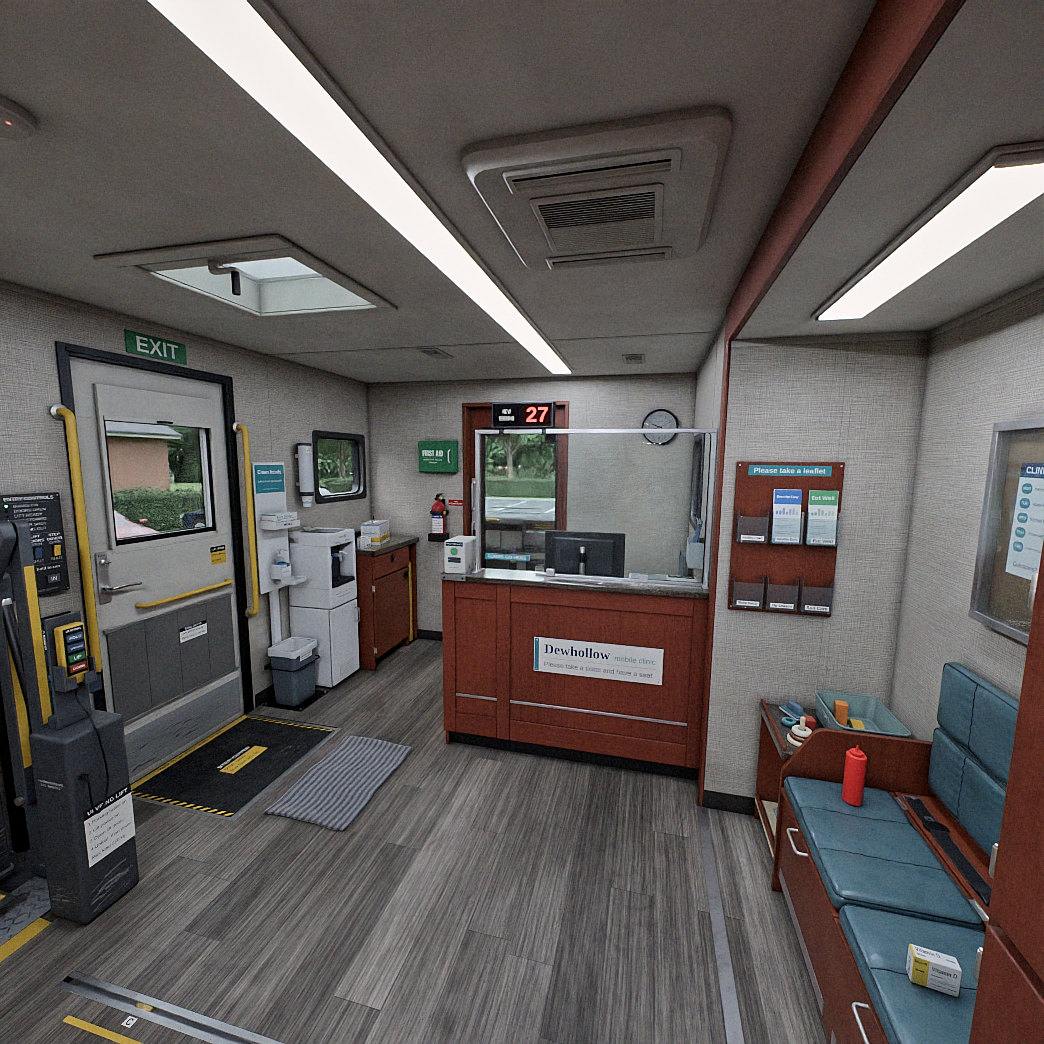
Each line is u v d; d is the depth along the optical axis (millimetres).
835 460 1921
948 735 1524
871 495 1906
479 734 2609
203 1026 1354
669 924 1654
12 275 1751
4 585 1630
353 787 2320
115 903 1711
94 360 2121
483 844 1991
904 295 1428
